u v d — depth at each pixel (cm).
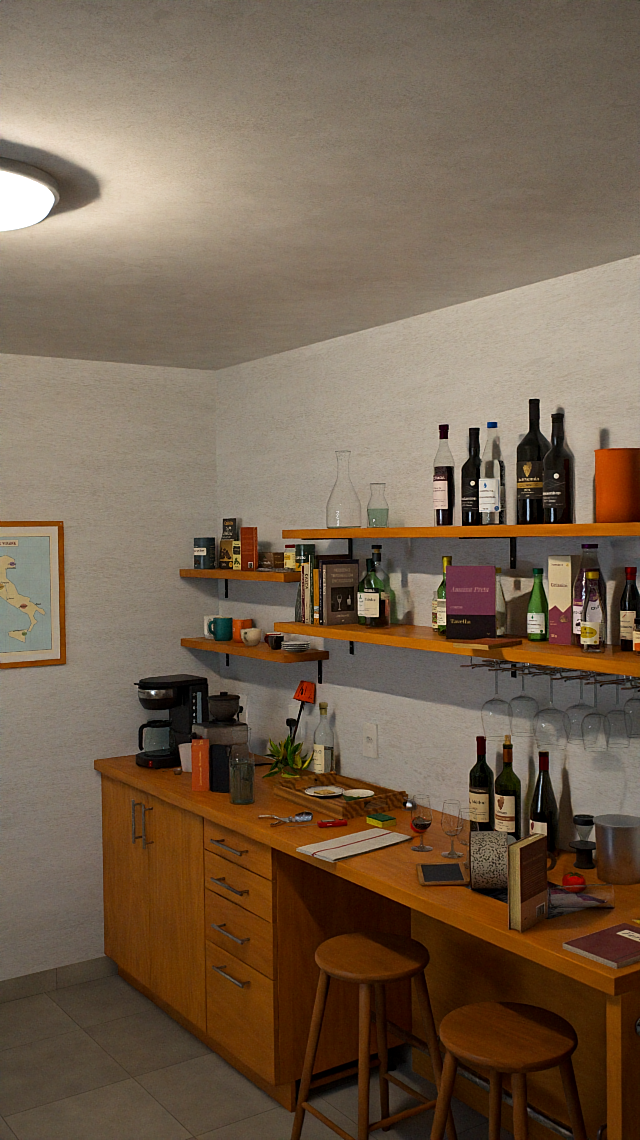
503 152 210.7
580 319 307.6
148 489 466.8
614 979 225.9
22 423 436.0
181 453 475.2
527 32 160.2
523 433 327.2
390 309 356.7
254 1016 355.2
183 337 402.1
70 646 448.5
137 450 463.7
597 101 186.3
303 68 171.6
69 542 447.6
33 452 438.7
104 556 456.1
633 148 209.4
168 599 472.8
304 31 159.0
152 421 467.4
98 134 198.5
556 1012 319.0
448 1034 260.7
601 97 184.6
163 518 470.9
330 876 356.5
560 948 242.2
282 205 242.7
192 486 478.4
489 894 278.8
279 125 195.3
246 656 427.1
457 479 352.3
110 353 434.9
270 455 446.9
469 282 319.7
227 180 225.2
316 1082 319.4
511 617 333.4
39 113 188.4
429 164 217.0
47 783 443.9
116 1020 417.9
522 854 252.2
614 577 299.8
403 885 287.0
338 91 180.7
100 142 202.6
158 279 311.0
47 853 444.3
